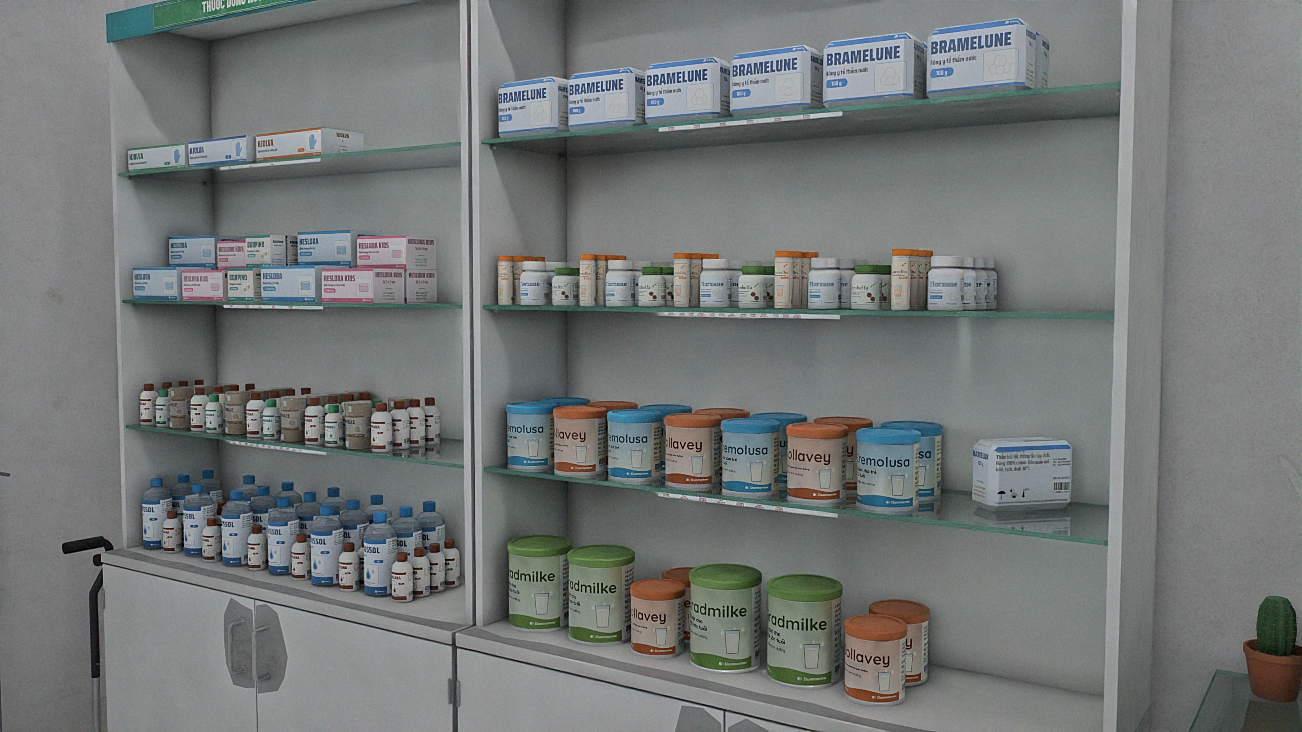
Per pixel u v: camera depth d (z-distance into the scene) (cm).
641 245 230.8
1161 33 168.3
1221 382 176.6
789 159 211.6
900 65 172.9
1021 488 177.6
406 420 245.1
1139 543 168.3
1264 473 174.0
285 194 289.8
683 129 192.1
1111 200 181.0
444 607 236.3
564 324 241.4
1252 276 173.5
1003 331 191.5
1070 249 184.9
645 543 234.2
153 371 293.0
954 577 198.5
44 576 315.1
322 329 284.8
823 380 210.2
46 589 315.7
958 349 195.9
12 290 304.9
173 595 268.9
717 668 196.4
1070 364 185.8
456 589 250.3
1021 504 177.7
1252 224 173.1
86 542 312.8
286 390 272.5
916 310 175.5
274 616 248.7
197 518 278.4
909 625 189.5
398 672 228.3
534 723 209.2
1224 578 177.9
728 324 220.7
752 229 216.7
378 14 268.2
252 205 297.2
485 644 214.6
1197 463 179.1
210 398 271.6
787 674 189.6
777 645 190.8
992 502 177.2
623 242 233.2
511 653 211.1
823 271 182.4
